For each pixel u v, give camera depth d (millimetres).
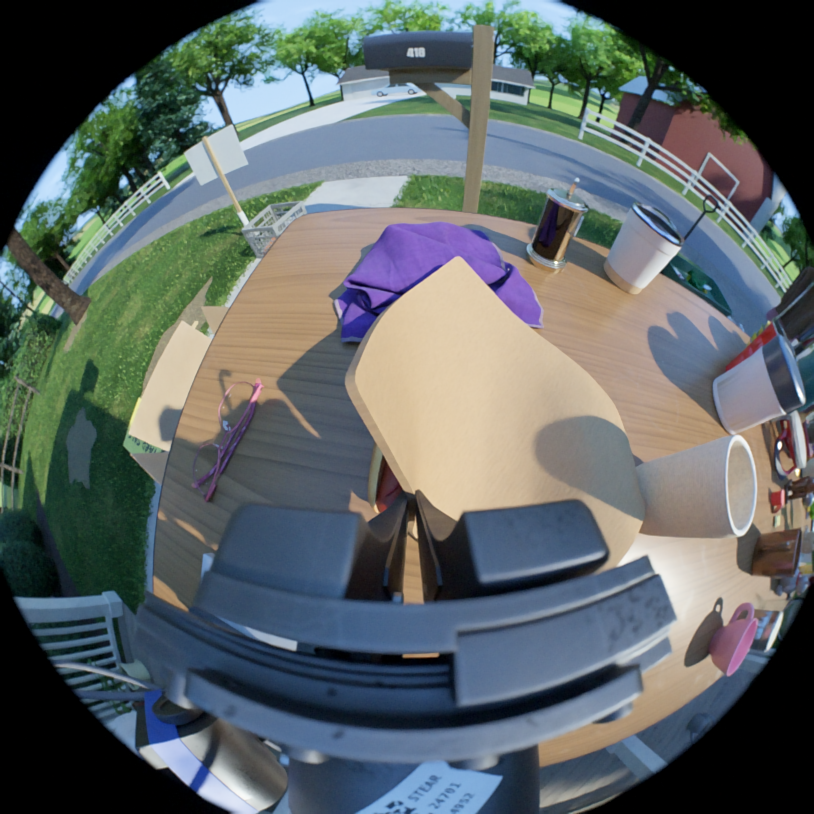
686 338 229
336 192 1741
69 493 909
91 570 690
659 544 153
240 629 141
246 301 278
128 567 757
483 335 216
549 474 174
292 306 265
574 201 176
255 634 140
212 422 223
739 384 143
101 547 777
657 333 232
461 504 179
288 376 233
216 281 1428
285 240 322
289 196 1841
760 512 120
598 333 233
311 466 203
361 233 307
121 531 825
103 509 875
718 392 184
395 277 228
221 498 196
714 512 73
